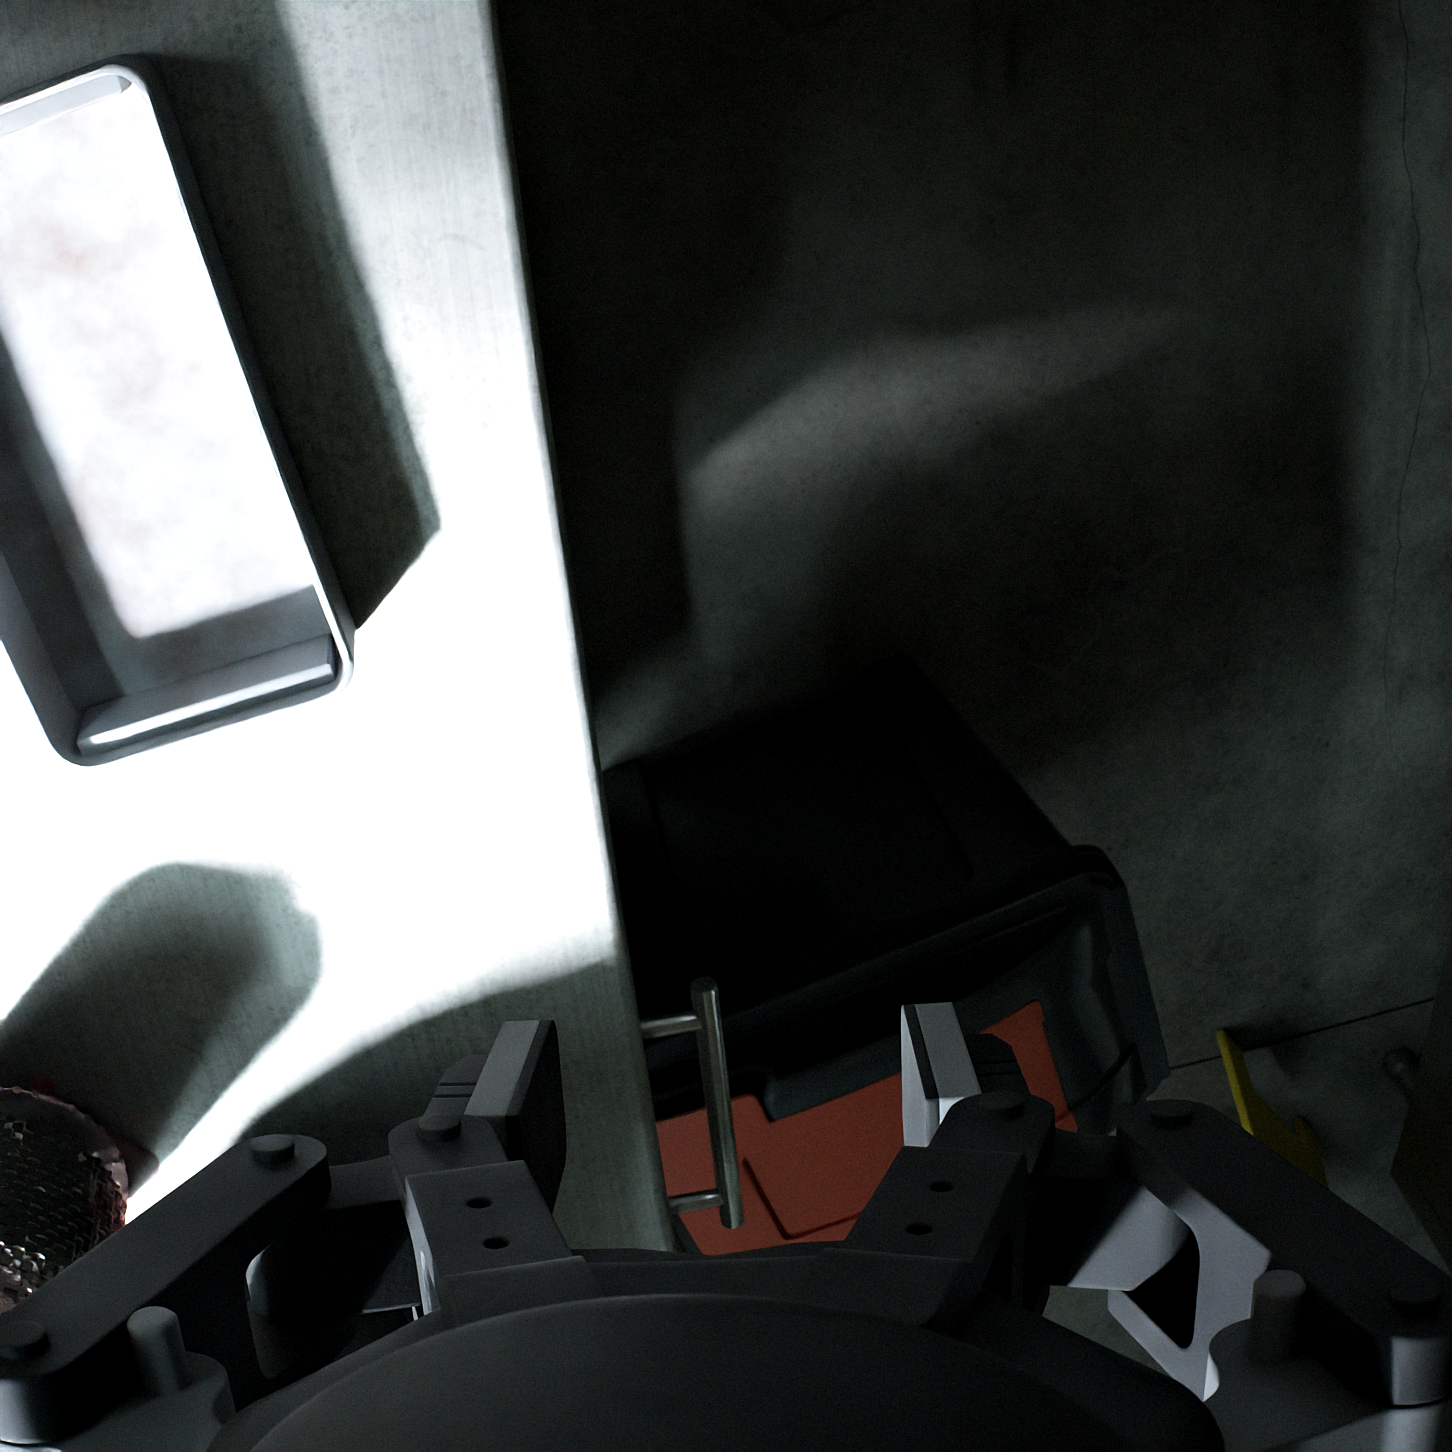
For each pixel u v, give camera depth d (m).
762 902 1.366
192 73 0.416
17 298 0.434
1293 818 1.794
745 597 1.543
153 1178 0.607
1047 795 1.716
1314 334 1.499
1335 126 1.394
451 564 0.503
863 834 1.396
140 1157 0.601
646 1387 0.084
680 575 1.521
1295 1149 1.945
